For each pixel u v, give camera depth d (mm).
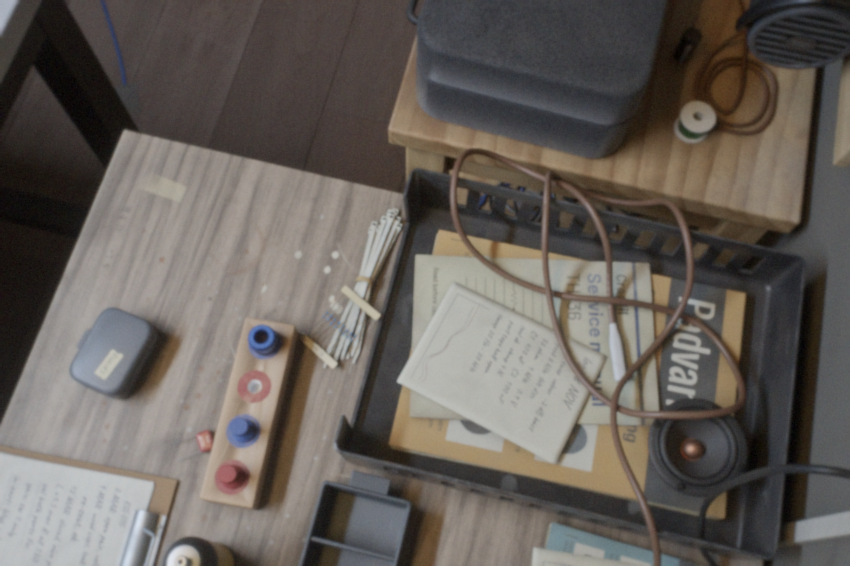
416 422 714
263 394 709
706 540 699
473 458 705
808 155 857
